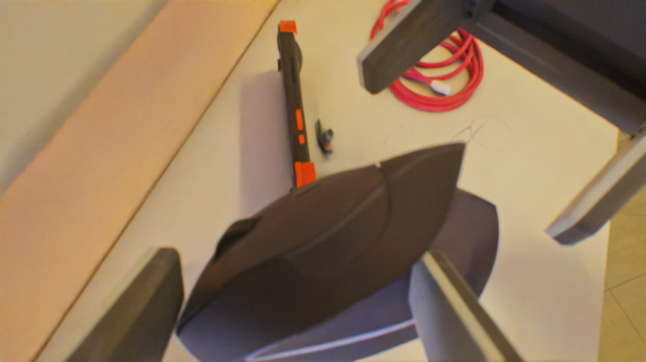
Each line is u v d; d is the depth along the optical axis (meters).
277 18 0.540
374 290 0.093
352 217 0.086
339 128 0.470
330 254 0.089
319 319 0.094
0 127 0.078
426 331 0.112
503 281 0.403
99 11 0.090
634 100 0.144
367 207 0.086
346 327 0.126
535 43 0.160
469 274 0.142
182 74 0.402
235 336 0.100
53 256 0.325
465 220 0.144
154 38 0.340
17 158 0.085
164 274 0.106
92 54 0.093
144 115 0.368
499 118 0.492
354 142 0.463
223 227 0.408
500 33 0.170
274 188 0.431
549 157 0.471
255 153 0.448
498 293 0.397
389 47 0.144
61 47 0.085
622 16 0.126
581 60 0.151
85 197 0.334
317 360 0.130
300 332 0.095
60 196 0.307
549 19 0.154
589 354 0.378
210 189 0.426
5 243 0.275
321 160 0.450
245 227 0.109
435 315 0.105
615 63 0.146
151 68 0.352
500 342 0.081
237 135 0.457
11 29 0.073
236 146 0.450
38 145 0.088
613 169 0.115
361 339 0.130
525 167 0.463
